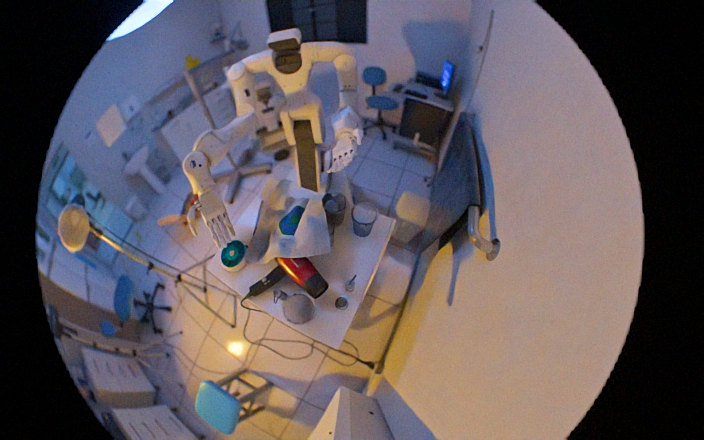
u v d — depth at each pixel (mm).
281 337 1126
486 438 91
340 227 595
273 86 1030
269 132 1873
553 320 120
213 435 635
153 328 978
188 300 1233
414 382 457
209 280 1325
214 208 470
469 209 438
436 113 1264
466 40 860
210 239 1517
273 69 532
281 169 1896
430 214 938
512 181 345
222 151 432
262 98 1071
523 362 140
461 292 478
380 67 1660
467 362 285
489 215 451
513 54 219
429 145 1578
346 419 383
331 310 475
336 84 2100
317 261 543
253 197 1725
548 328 124
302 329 452
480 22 394
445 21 775
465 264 523
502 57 308
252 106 614
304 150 950
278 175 1853
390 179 1761
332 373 1005
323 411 865
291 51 469
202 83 889
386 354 949
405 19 958
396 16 959
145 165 1476
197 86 861
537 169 234
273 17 1219
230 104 2218
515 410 89
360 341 1105
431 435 208
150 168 1741
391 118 2259
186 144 1868
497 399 140
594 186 70
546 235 192
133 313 945
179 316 1156
